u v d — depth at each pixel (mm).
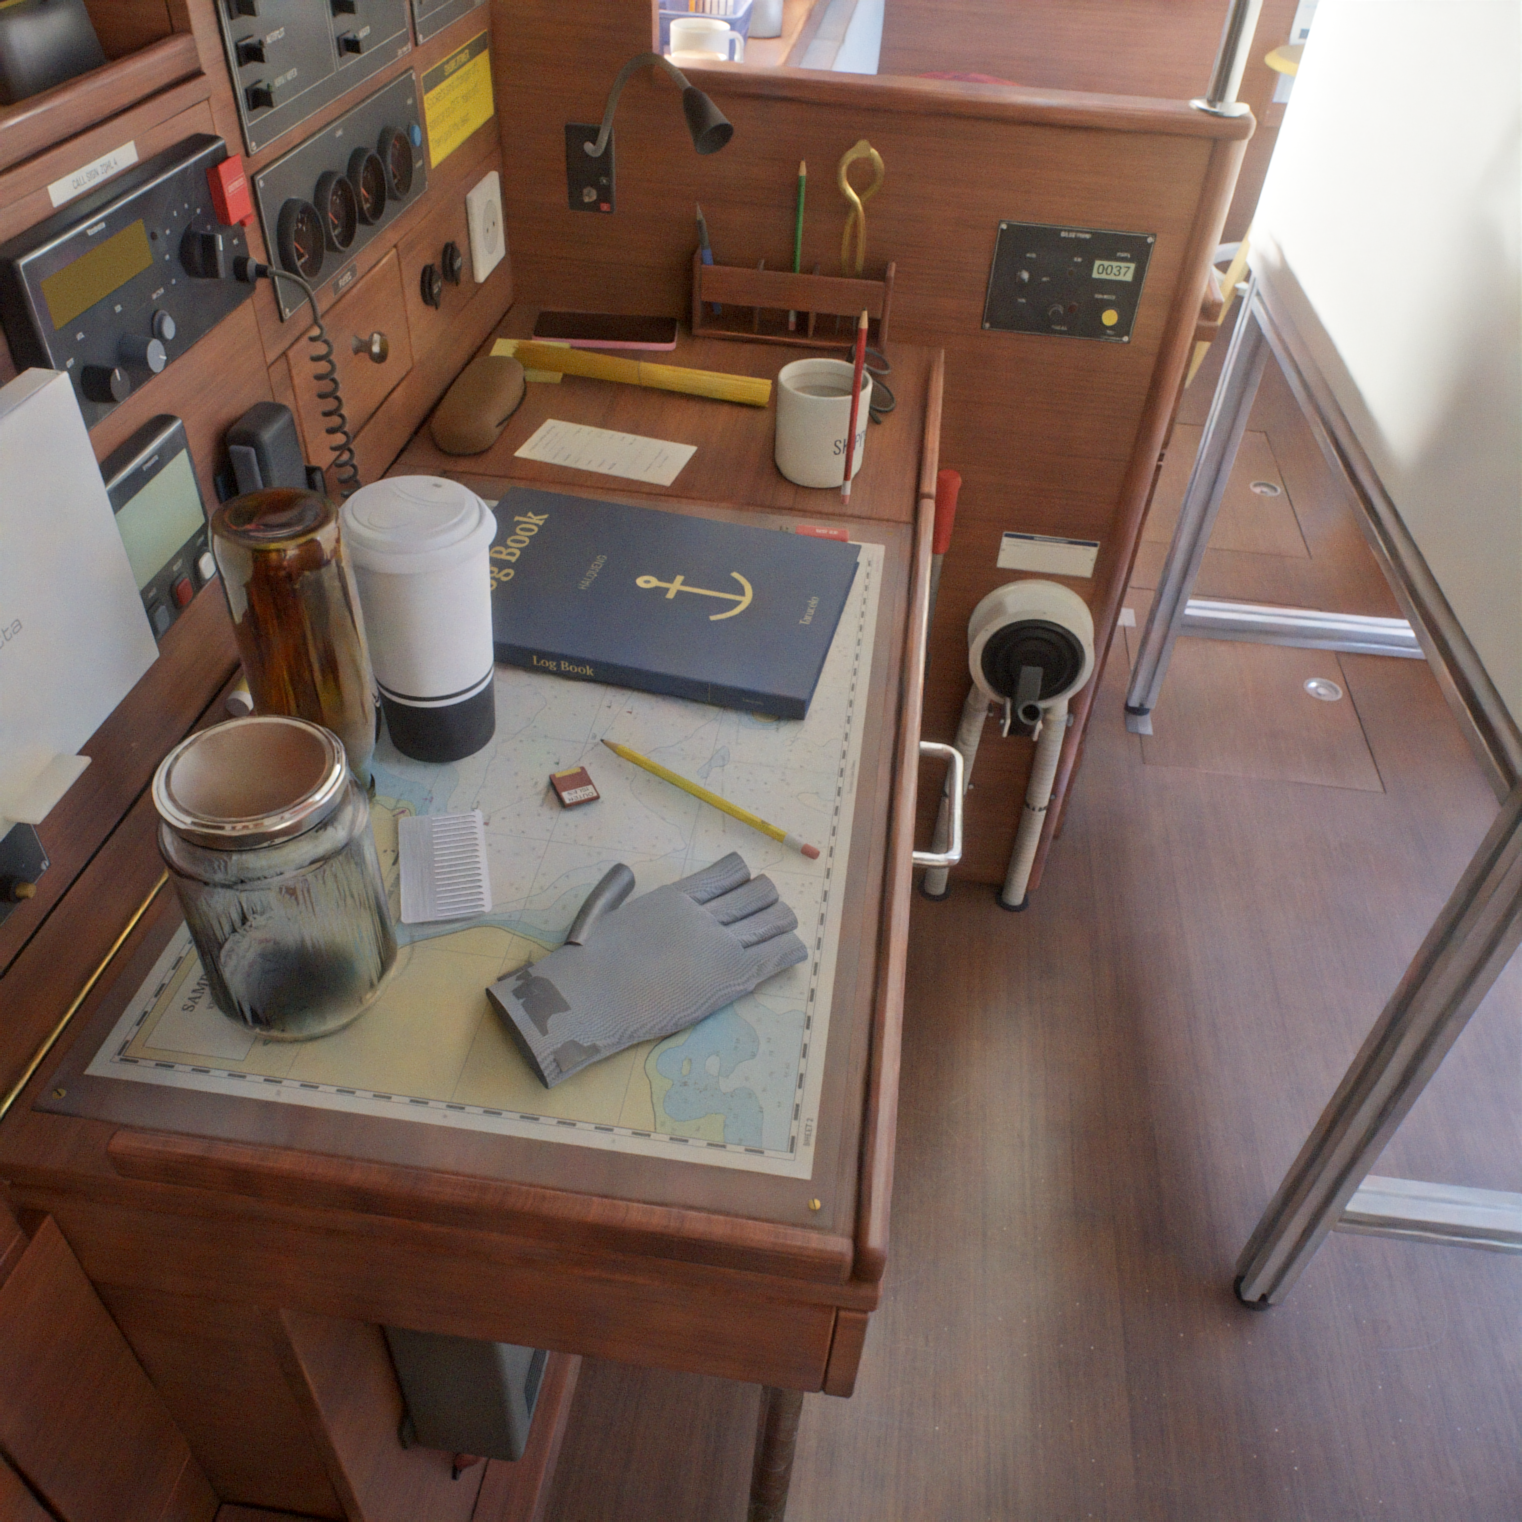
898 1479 1283
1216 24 3379
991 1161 1561
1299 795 2110
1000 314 1366
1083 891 1917
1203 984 1791
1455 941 1041
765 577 986
